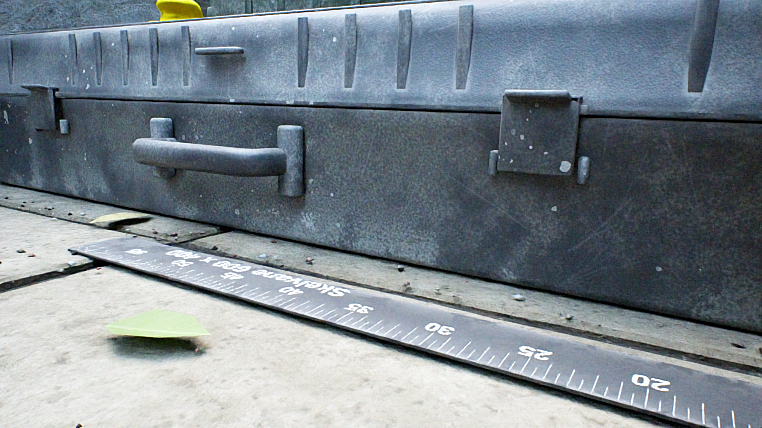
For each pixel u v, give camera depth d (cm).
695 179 29.0
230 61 45.4
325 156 41.6
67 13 98.9
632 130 30.0
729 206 28.4
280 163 41.4
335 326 29.1
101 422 19.9
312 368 24.5
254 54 44.0
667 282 30.7
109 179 57.2
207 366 24.4
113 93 53.8
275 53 42.8
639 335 28.9
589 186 31.9
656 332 29.2
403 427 20.1
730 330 29.7
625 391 22.2
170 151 43.4
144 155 45.3
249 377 23.5
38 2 94.3
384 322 28.4
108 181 57.4
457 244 37.2
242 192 47.2
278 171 41.4
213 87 46.6
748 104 27.0
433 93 35.9
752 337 28.8
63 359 24.6
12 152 66.9
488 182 35.1
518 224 34.6
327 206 42.5
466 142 35.4
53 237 44.7
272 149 41.0
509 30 33.1
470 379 23.9
